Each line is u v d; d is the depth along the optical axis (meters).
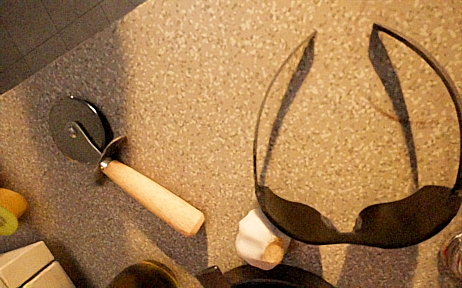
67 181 0.253
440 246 0.193
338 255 0.214
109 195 0.247
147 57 0.195
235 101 0.191
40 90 0.226
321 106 0.179
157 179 0.229
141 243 0.259
